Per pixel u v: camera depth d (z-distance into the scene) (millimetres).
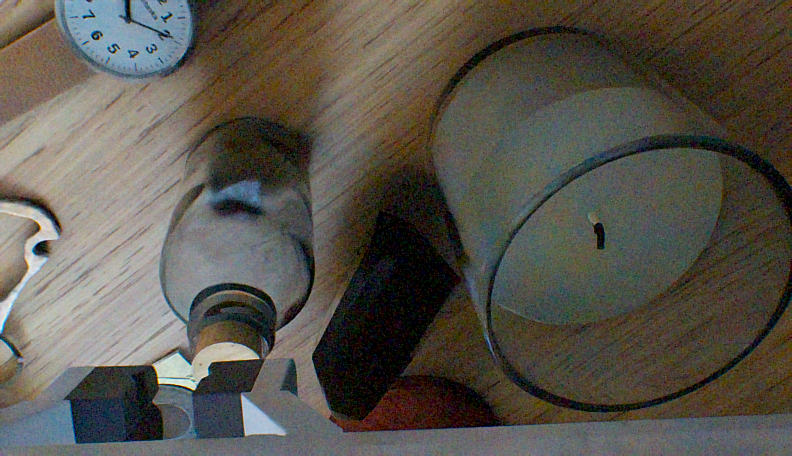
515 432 85
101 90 231
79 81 223
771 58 253
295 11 226
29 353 277
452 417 303
